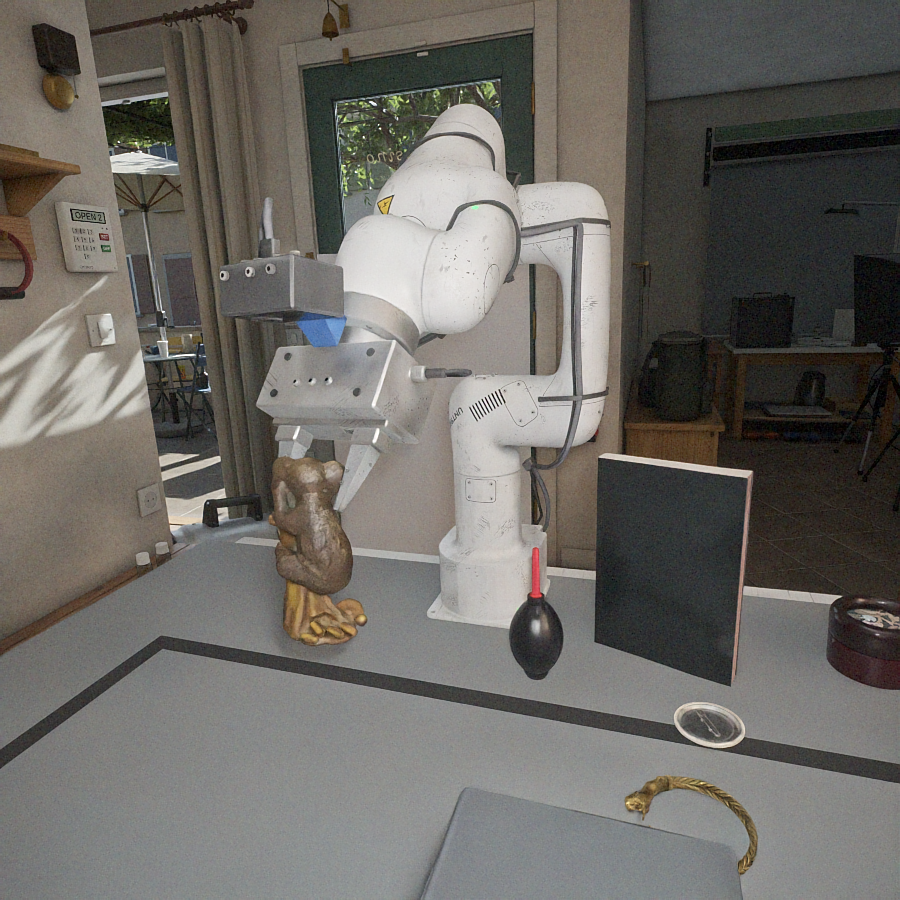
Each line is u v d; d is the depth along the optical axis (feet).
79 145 5.485
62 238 5.323
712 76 14.776
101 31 8.799
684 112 16.483
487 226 1.538
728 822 1.499
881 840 1.435
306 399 1.427
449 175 1.680
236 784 1.678
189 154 8.788
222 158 8.522
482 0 7.658
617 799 1.579
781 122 15.059
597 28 7.379
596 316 2.096
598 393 2.157
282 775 1.703
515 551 2.444
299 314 1.289
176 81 8.533
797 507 11.161
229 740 1.846
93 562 5.788
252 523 8.361
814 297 16.264
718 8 11.056
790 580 8.507
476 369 6.399
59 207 5.253
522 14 7.523
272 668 2.193
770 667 2.086
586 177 7.815
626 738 1.789
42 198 5.173
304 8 8.294
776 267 16.344
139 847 1.497
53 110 5.237
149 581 2.914
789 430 16.700
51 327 5.294
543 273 8.204
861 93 15.306
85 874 1.432
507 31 7.618
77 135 5.462
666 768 1.673
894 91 15.112
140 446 6.273
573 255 2.029
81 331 5.574
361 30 8.155
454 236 1.496
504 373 6.448
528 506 6.844
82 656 2.317
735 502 1.855
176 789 1.670
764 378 17.523
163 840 1.514
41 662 2.289
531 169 7.990
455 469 2.419
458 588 2.424
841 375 16.952
